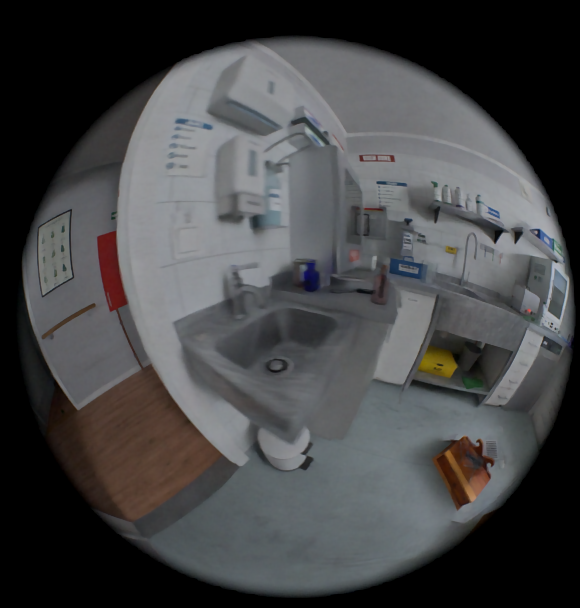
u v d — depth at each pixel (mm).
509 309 501
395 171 893
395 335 995
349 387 577
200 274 358
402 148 713
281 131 376
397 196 1008
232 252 425
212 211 328
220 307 421
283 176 494
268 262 568
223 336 352
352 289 599
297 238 619
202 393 408
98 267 676
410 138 593
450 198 650
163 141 118
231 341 372
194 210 286
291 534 266
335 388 618
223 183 280
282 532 277
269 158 402
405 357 997
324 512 387
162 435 689
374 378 1274
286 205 563
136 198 150
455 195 606
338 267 581
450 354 974
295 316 519
